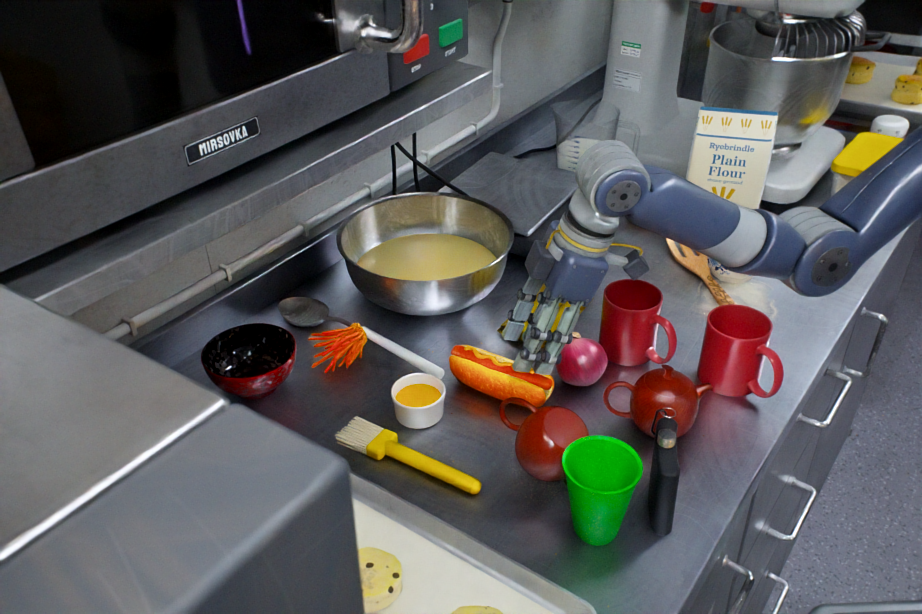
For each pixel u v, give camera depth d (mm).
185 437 310
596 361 1140
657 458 936
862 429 2416
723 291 1348
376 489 1001
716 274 1397
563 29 1886
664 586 918
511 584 915
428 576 922
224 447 305
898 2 3621
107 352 349
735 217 984
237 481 292
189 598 257
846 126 3438
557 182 1539
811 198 1620
